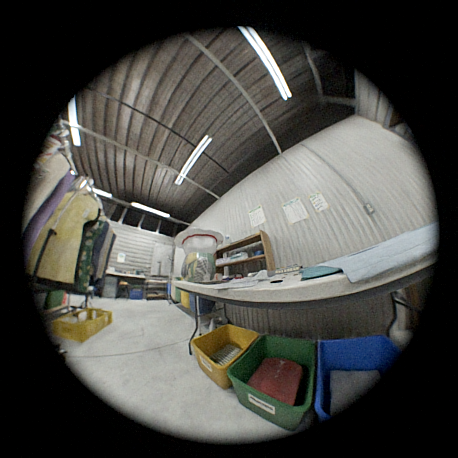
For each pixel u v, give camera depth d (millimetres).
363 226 412
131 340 434
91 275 588
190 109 910
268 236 1027
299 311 626
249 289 274
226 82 550
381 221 289
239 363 288
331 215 628
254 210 1307
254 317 900
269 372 239
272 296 219
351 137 404
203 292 430
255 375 237
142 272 2280
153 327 797
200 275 756
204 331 908
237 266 1275
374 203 335
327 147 659
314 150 781
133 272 2147
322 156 707
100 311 528
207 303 1119
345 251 496
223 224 1754
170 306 1772
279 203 1070
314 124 831
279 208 1048
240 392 145
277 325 698
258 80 507
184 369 320
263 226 1155
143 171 1757
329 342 231
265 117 1114
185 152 1648
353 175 467
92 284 562
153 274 2653
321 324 449
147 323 849
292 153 1019
